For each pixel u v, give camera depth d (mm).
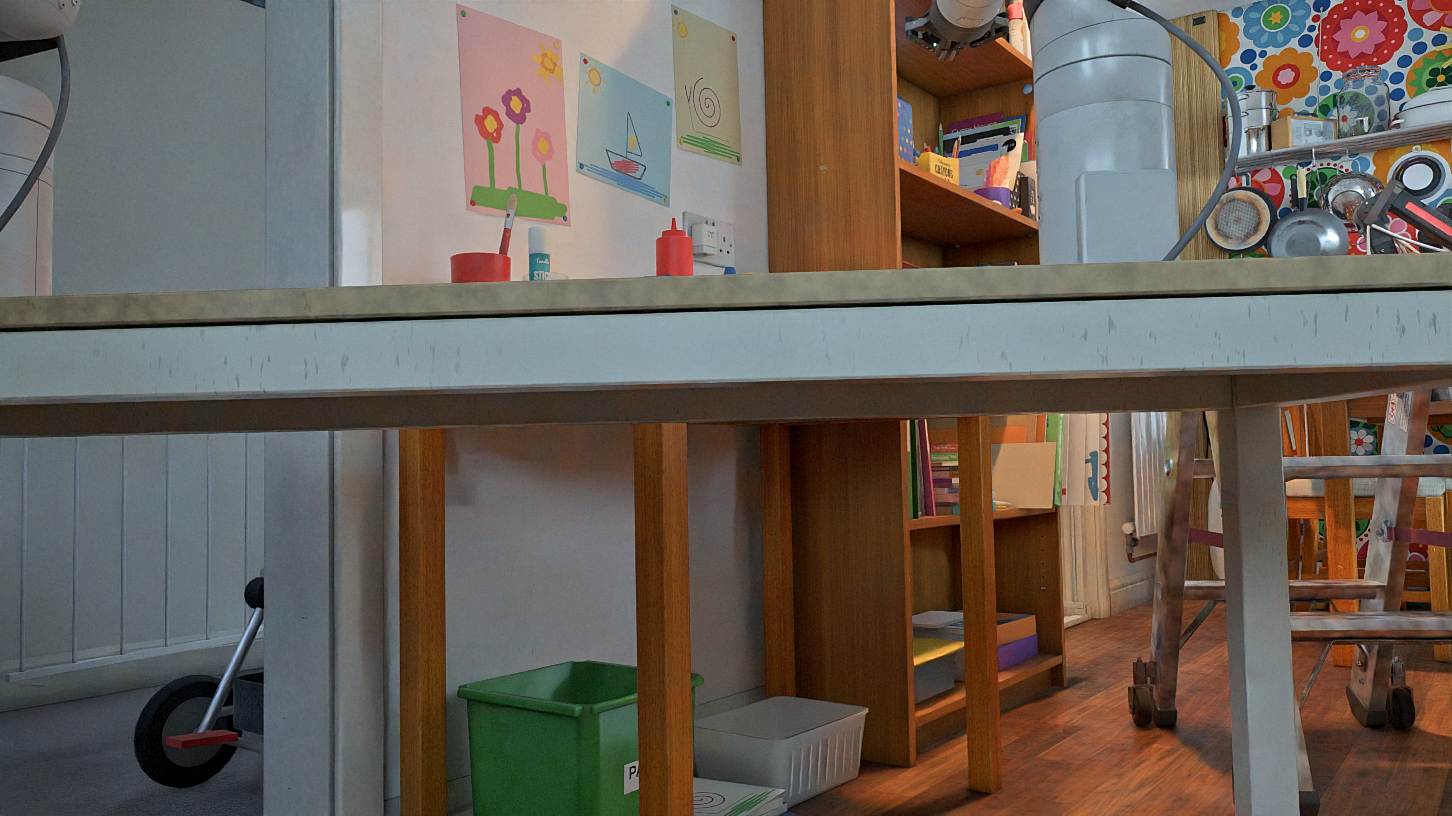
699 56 2015
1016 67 2589
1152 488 3964
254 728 1837
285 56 1439
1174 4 4471
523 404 979
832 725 1775
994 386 954
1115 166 715
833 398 962
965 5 1185
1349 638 1613
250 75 3127
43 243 812
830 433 2031
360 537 1367
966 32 1245
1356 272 516
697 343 536
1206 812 1637
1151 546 4212
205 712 1901
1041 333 526
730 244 2050
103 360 555
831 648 2016
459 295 543
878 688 1955
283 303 548
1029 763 1922
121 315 553
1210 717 2236
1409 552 4086
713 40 2053
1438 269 514
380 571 1388
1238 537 936
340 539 1346
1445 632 1594
